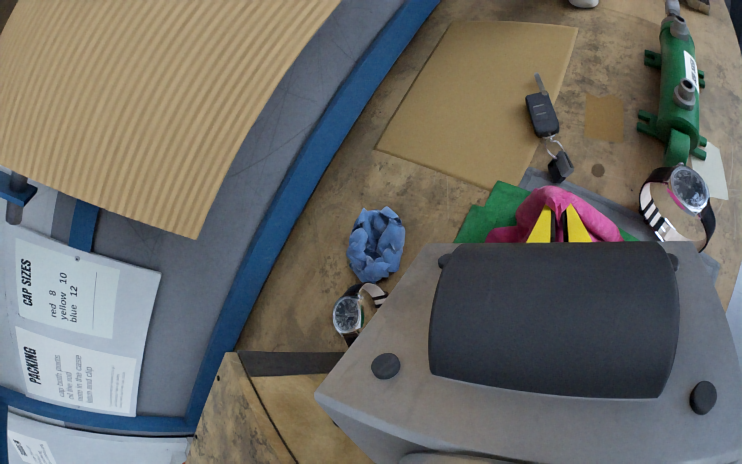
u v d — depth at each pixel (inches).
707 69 5.08
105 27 3.32
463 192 12.85
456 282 1.99
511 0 13.77
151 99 5.14
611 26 9.08
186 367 19.52
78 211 9.70
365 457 7.31
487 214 11.48
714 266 4.99
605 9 9.30
